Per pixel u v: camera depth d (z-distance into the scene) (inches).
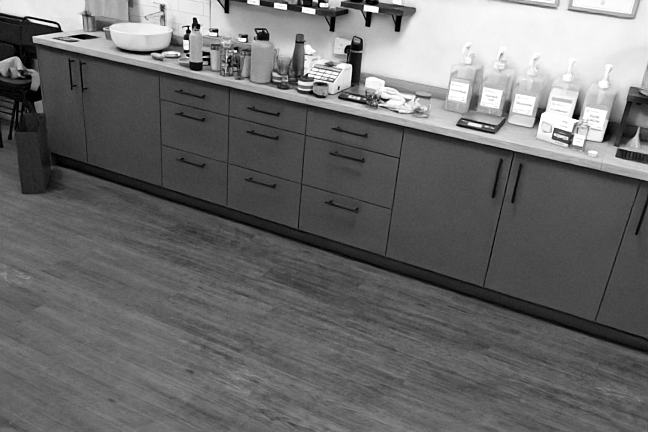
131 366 104.67
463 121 121.77
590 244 116.04
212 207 158.44
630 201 110.22
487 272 127.46
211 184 152.37
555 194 115.70
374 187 132.33
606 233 114.02
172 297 123.70
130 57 149.55
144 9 167.35
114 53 151.85
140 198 162.67
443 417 100.09
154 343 110.54
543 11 123.84
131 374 102.93
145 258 136.08
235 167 147.20
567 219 116.33
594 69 123.38
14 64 174.98
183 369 105.09
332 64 136.23
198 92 144.37
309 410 98.97
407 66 140.27
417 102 134.78
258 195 147.05
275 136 139.07
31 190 159.66
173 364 106.00
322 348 113.27
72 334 110.86
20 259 131.48
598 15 119.77
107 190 165.32
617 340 122.96
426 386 106.40
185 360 107.18
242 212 154.58
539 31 125.45
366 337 117.32
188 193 156.81
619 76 121.83
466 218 125.37
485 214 123.26
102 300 120.81
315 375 106.53
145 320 116.29
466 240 127.06
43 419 92.68
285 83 137.41
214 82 140.40
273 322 119.09
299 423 96.29
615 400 107.27
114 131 160.81
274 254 142.38
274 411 98.13
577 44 123.18
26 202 155.18
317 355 111.37
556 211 116.73
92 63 155.99
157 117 152.62
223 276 132.21
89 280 126.61
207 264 136.02
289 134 137.24
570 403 105.61
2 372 100.81
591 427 100.88
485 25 129.69
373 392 103.95
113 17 168.15
